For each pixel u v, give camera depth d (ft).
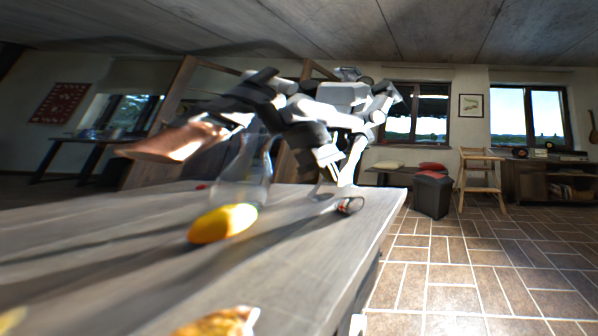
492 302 2.355
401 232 4.006
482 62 8.496
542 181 5.938
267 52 8.229
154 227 1.008
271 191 1.694
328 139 1.314
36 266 0.702
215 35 6.915
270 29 6.384
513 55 7.693
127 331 0.489
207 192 1.608
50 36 7.443
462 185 5.593
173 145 0.995
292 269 0.733
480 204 5.912
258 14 5.593
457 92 8.314
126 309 0.548
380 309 2.207
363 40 6.904
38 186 6.161
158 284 0.640
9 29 7.001
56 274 0.668
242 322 0.505
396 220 4.573
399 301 2.323
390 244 3.545
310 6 5.162
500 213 5.239
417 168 6.980
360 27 6.081
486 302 2.352
